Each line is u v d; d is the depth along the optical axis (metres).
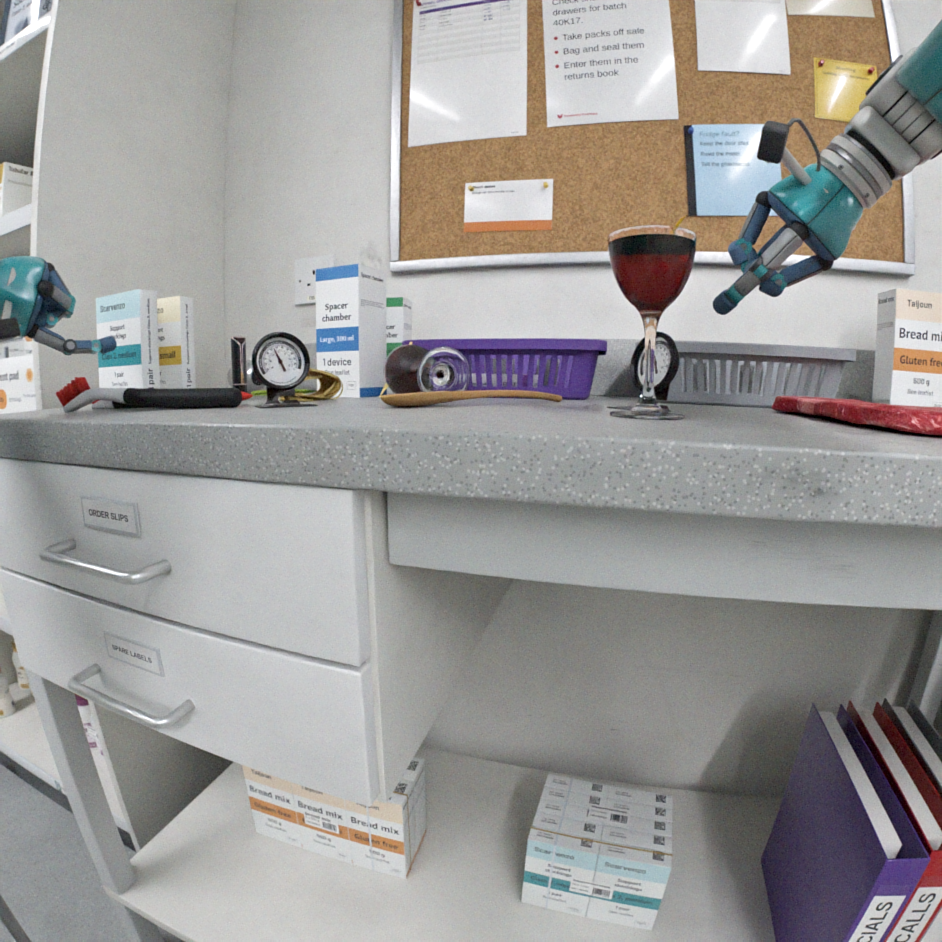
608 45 0.709
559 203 0.785
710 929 0.576
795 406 0.458
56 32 0.561
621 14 0.691
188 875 0.664
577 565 0.315
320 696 0.352
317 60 0.870
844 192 0.320
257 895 0.647
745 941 0.547
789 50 0.627
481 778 0.928
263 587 0.349
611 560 0.308
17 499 0.437
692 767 0.884
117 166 0.724
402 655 0.398
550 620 0.921
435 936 0.600
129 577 0.344
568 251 0.795
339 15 0.840
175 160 0.840
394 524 0.349
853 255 0.661
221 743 0.398
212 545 0.358
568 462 0.269
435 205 0.845
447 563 0.342
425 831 0.789
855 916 0.376
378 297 0.705
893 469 0.218
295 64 0.884
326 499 0.321
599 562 0.311
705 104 0.686
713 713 0.856
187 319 0.661
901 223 0.627
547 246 0.803
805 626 0.783
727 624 0.825
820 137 0.642
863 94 0.604
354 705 0.344
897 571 0.255
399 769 0.402
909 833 0.388
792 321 0.718
